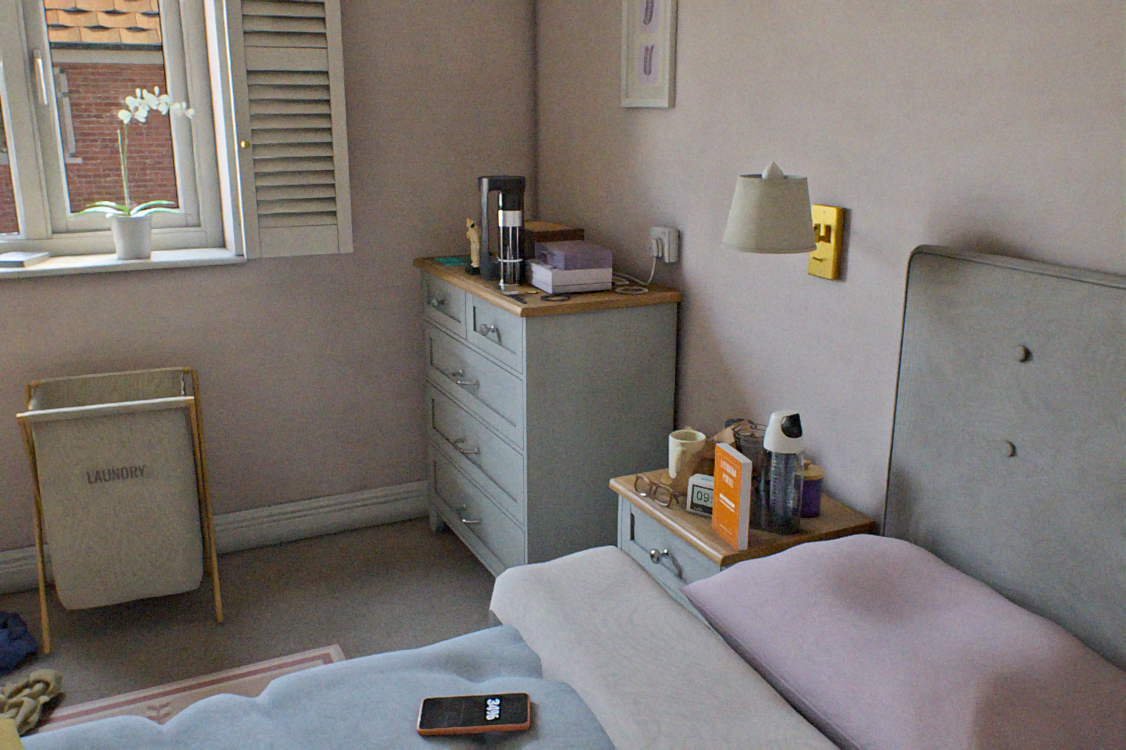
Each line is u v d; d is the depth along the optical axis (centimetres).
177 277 290.7
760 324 231.1
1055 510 153.3
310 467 322.8
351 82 299.5
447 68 311.5
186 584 267.9
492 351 262.3
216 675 247.6
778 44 213.9
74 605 258.7
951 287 168.0
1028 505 157.8
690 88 245.9
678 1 246.3
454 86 313.9
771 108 218.5
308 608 281.3
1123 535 144.2
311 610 280.3
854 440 206.5
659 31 254.5
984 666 130.2
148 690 241.2
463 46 312.1
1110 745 125.5
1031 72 158.9
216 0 274.8
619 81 276.9
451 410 298.9
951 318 168.7
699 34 239.8
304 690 141.1
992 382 162.2
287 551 316.6
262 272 301.2
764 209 177.4
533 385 245.2
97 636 266.3
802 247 178.8
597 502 262.3
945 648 134.8
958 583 155.2
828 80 201.2
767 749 122.1
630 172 277.1
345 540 324.7
